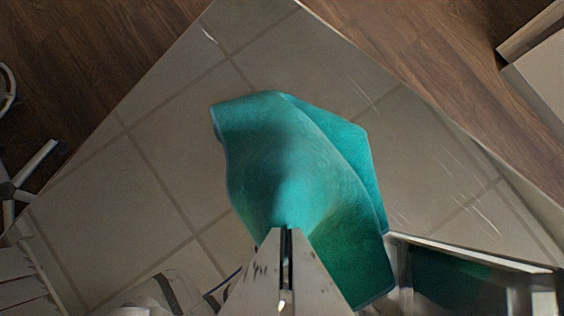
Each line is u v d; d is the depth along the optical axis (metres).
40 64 1.419
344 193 0.260
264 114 0.288
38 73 1.414
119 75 1.394
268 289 0.147
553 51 1.060
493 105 1.301
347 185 0.263
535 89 1.218
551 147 1.268
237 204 0.248
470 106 1.305
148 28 1.415
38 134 1.378
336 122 0.301
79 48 1.420
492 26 1.343
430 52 1.341
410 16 1.365
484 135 1.287
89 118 1.376
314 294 0.144
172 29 1.409
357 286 0.292
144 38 1.410
